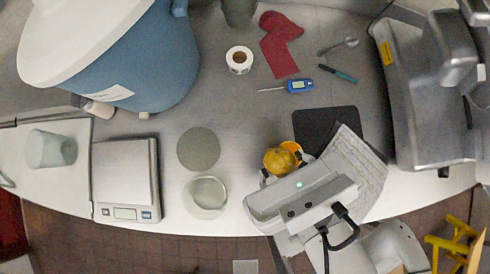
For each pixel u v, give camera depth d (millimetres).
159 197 460
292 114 487
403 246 165
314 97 497
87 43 156
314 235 219
